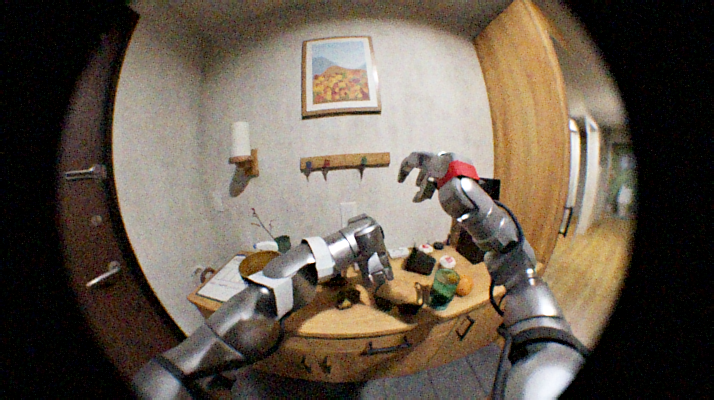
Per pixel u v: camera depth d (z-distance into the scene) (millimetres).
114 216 168
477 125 553
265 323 104
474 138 566
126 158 205
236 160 474
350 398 374
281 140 584
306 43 482
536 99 258
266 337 96
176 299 335
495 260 134
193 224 548
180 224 465
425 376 430
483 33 352
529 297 61
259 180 615
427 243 615
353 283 472
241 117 562
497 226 129
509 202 494
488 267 142
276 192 624
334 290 441
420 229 649
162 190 379
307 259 171
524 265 95
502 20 216
